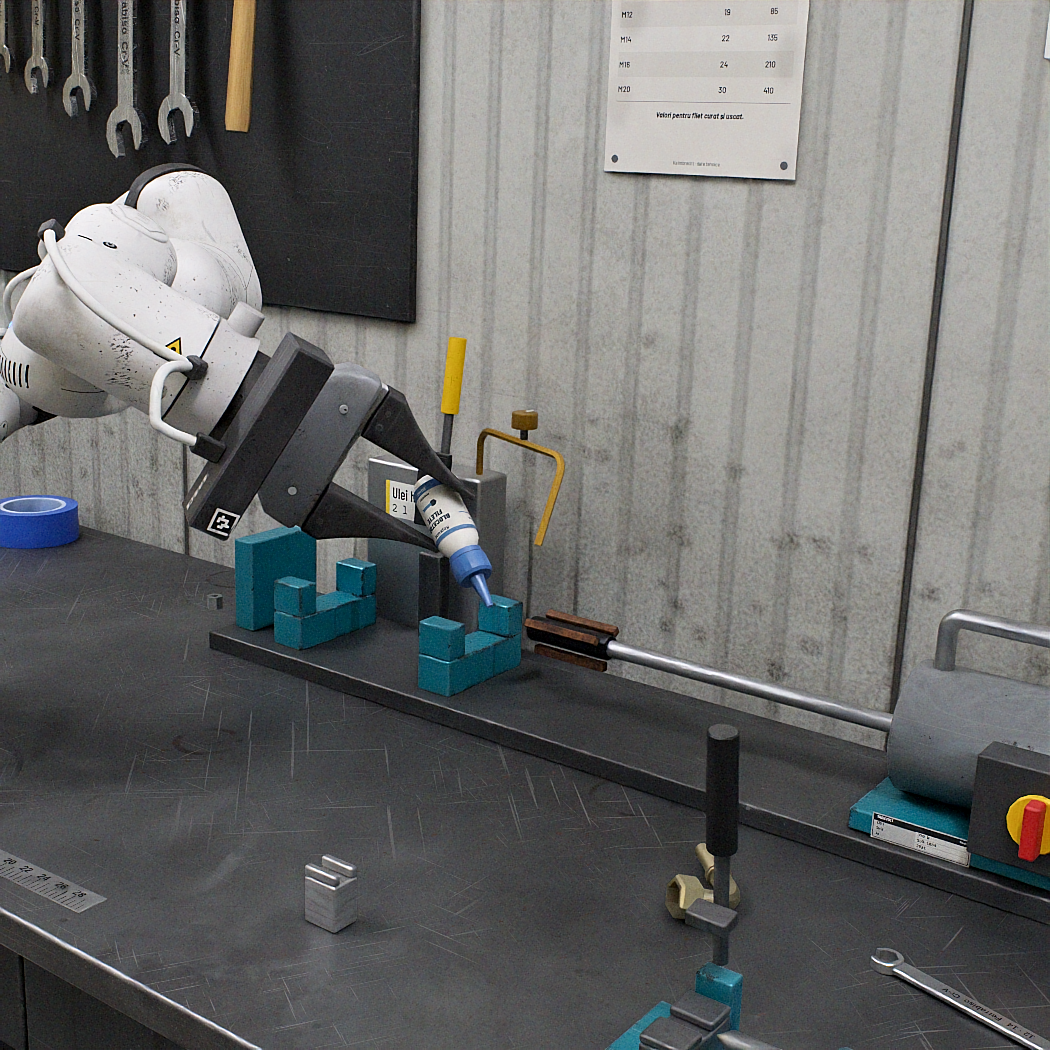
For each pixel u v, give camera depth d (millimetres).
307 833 1166
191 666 1520
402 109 1581
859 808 1155
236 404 872
